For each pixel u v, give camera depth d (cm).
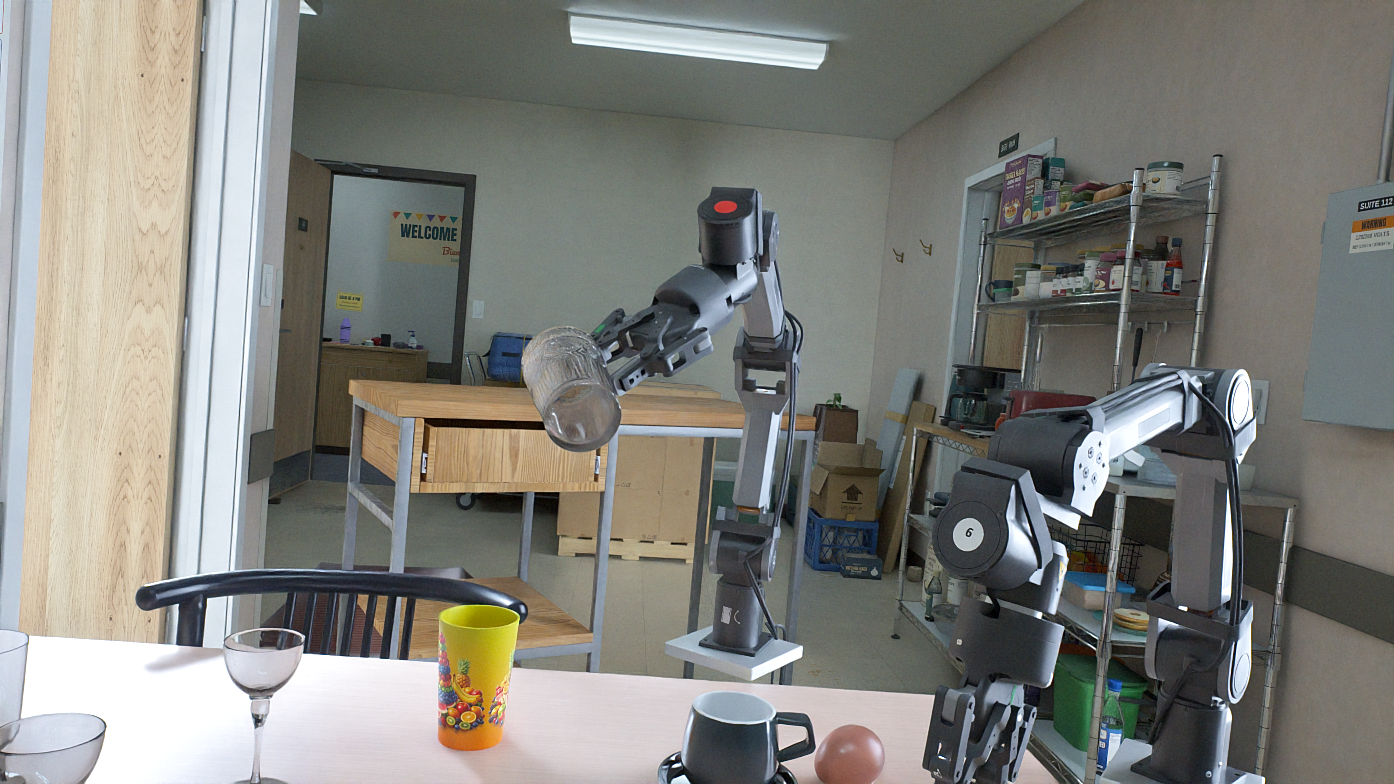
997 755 71.4
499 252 627.2
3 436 159.4
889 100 540.9
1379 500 208.1
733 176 634.7
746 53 453.1
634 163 629.9
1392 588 200.9
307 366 601.7
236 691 103.8
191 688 103.5
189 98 246.9
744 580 127.1
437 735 97.2
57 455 248.6
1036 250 388.6
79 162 245.1
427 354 791.2
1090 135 358.1
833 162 638.7
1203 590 95.0
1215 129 279.6
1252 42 265.8
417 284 791.2
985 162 466.0
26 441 163.8
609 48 488.8
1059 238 377.0
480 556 470.0
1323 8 238.7
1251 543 246.3
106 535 251.0
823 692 119.2
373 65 563.8
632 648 352.1
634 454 486.0
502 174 624.7
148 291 248.6
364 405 220.8
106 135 245.4
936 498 384.7
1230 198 269.7
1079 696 251.9
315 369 617.6
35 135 159.4
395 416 194.7
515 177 625.3
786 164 636.7
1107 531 304.3
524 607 123.6
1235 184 268.0
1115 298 276.4
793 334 128.2
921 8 395.2
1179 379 83.1
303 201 569.9
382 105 617.2
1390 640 200.3
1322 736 218.8
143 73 245.4
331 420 751.2
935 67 472.8
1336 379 209.6
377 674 112.2
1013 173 375.5
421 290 791.7
